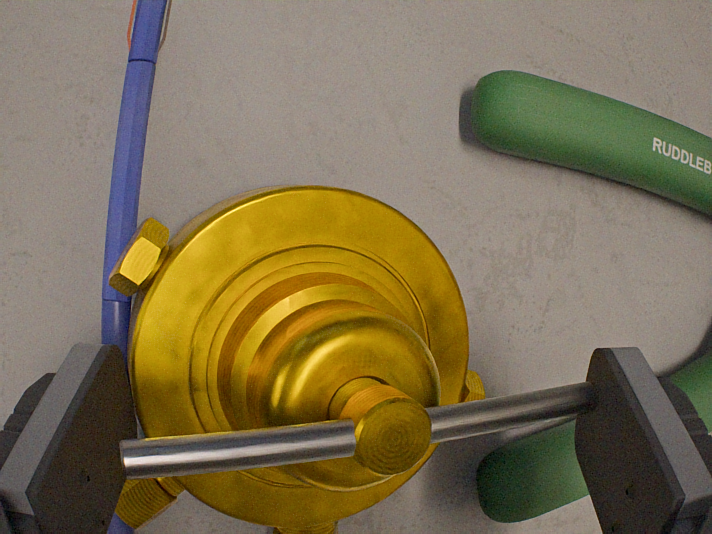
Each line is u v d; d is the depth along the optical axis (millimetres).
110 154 123
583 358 159
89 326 123
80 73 120
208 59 127
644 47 162
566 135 135
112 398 100
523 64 150
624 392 90
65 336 122
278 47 132
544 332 155
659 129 142
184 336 111
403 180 142
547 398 97
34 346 120
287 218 115
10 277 117
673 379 158
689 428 87
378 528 144
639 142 140
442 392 130
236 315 111
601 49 157
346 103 137
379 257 122
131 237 117
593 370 104
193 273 110
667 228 166
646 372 94
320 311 101
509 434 153
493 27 147
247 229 112
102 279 120
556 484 138
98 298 123
